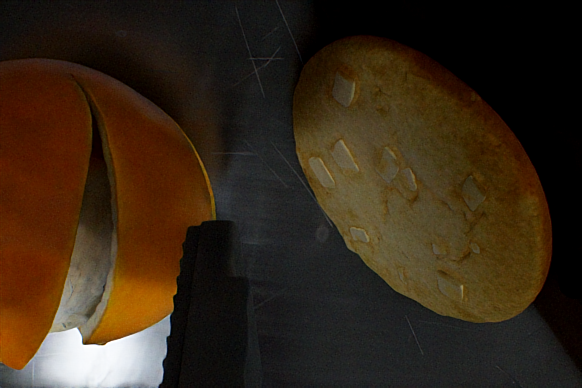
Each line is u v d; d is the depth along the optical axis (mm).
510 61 266
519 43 257
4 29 306
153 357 345
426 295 307
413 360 349
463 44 270
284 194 328
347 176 297
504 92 270
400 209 287
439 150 260
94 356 344
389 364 349
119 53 310
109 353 344
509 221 259
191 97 316
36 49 309
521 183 251
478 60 264
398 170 277
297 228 332
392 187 287
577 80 255
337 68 273
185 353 198
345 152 289
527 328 346
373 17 277
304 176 326
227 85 315
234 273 234
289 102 318
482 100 251
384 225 299
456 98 250
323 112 288
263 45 311
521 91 268
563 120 267
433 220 279
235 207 328
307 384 350
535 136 272
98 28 307
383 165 280
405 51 257
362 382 351
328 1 283
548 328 347
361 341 346
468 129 251
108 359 344
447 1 261
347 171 295
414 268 301
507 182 252
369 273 338
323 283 338
